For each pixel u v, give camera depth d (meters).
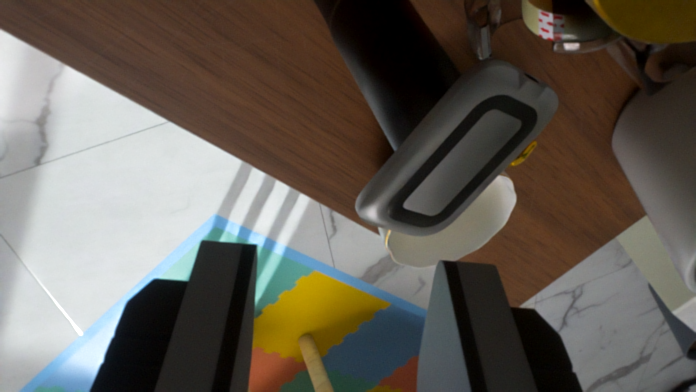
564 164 0.610
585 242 0.717
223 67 0.424
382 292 2.053
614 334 2.849
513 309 0.092
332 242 1.813
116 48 0.391
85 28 0.377
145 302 0.086
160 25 0.391
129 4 0.376
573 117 0.569
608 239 0.728
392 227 0.258
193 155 1.456
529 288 0.745
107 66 0.397
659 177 0.537
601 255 2.346
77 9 0.368
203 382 0.070
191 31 0.400
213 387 0.069
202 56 0.414
